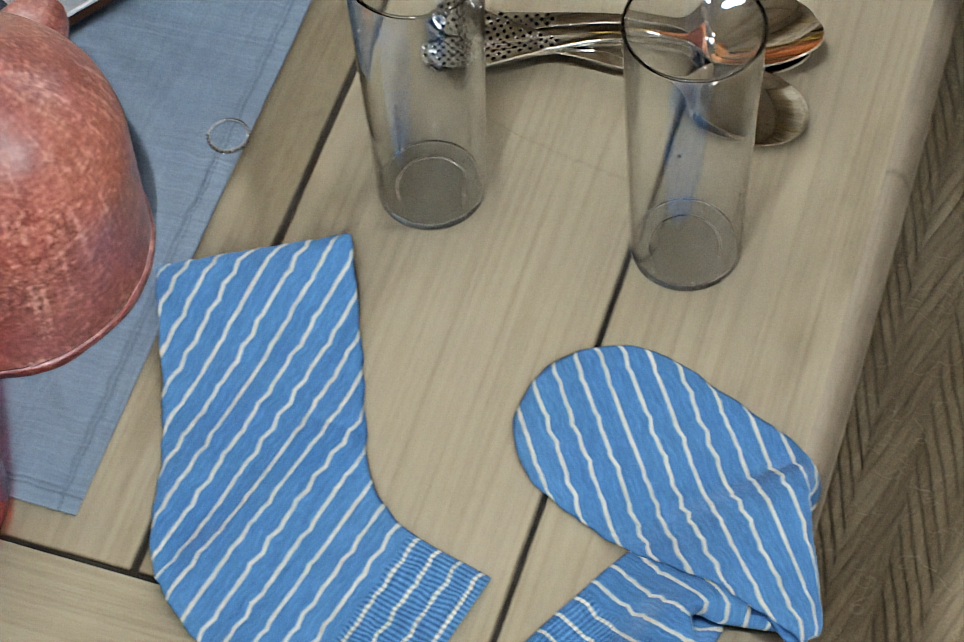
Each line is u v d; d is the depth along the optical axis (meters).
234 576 1.094
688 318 1.166
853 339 1.160
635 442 1.128
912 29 1.256
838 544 2.006
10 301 1.112
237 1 1.277
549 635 1.078
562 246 1.190
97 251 1.125
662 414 1.136
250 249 1.196
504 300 1.175
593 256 1.187
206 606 1.088
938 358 2.097
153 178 1.218
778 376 1.147
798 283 1.175
